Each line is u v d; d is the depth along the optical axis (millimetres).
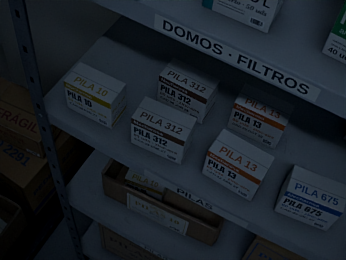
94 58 926
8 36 1603
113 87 788
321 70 484
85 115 832
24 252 1343
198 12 517
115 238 1304
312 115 905
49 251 1518
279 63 482
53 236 1556
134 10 528
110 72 909
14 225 1298
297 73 477
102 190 1149
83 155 1568
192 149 821
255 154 739
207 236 1044
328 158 844
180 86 811
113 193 1097
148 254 1275
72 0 1286
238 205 762
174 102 852
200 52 974
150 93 889
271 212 761
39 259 1494
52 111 832
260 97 816
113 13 1241
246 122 825
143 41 974
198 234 1057
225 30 504
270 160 735
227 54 504
